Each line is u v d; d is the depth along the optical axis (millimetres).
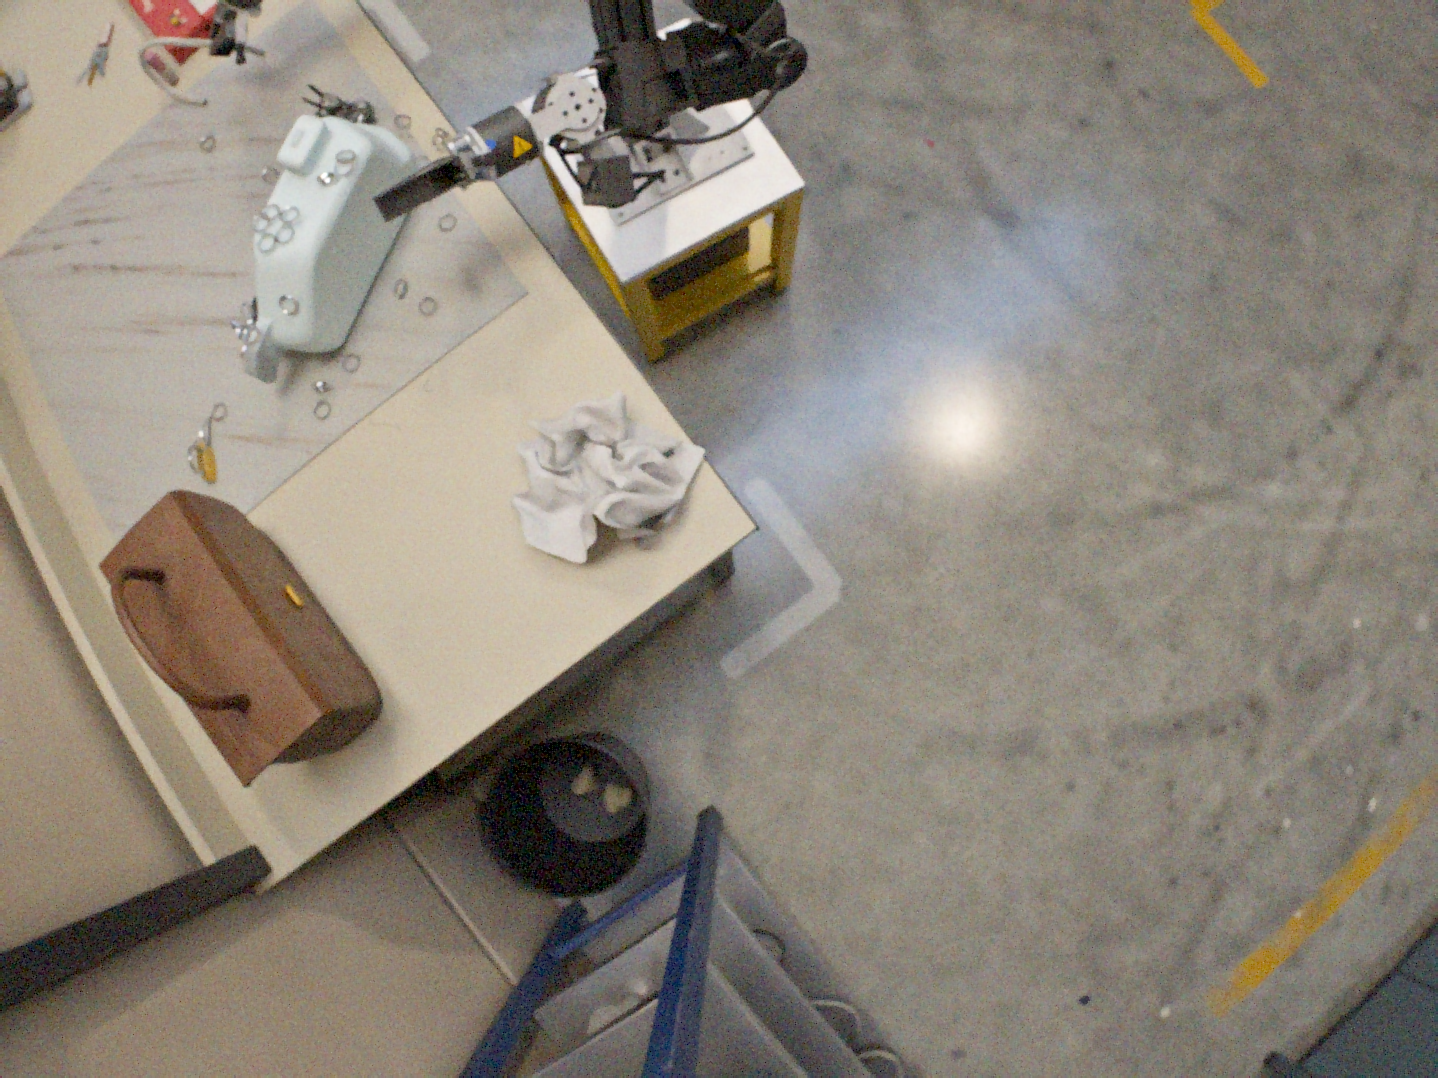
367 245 930
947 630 1794
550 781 1764
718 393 1850
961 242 1882
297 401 972
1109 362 1852
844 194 1896
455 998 1146
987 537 1814
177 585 761
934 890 1737
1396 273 1874
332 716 819
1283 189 1897
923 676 1785
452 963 1211
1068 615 1795
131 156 1013
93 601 924
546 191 1903
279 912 939
